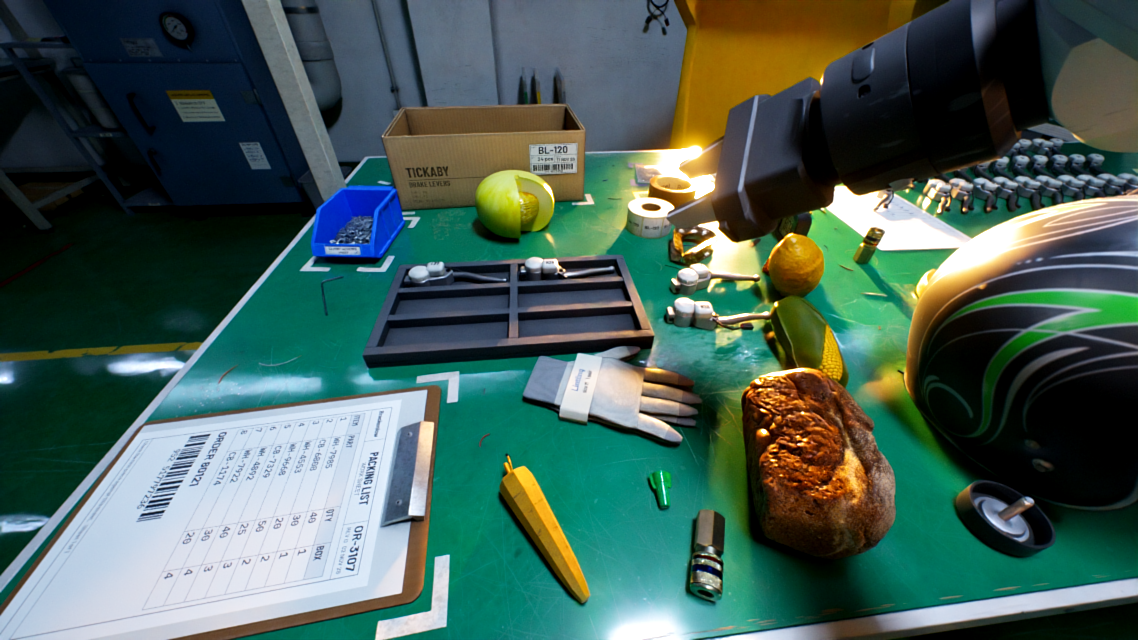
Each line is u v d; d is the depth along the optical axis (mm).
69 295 1903
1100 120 189
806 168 257
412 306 592
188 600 312
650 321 586
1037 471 363
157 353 1618
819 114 253
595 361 496
